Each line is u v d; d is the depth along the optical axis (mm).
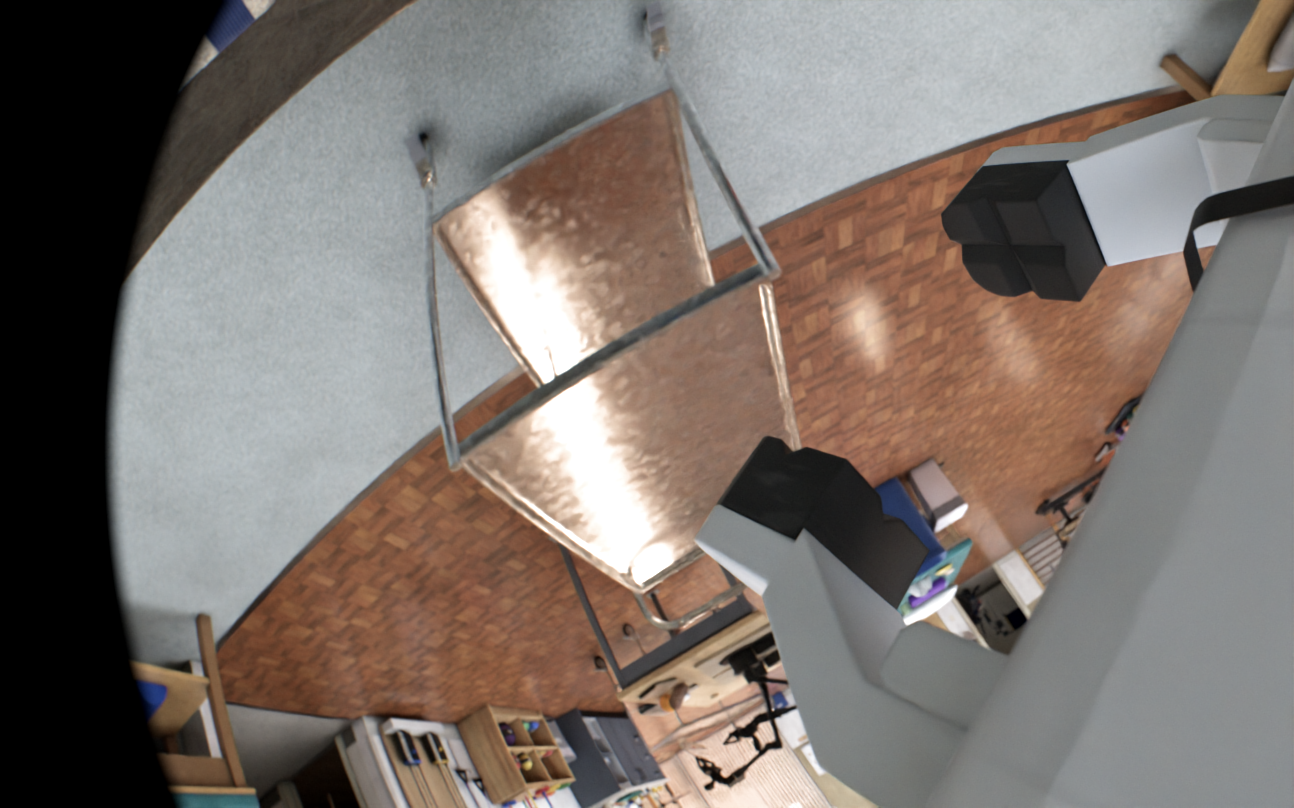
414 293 1012
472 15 637
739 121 1418
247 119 111
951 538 5225
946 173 2178
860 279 2437
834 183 1876
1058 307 3908
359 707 1883
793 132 1579
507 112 890
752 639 2657
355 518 1265
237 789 539
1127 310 4721
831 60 1428
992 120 2052
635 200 1139
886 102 1695
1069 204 89
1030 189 85
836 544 66
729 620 2468
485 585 2206
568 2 790
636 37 990
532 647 3042
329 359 869
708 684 2998
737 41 1190
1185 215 92
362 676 1772
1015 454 6500
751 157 1558
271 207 489
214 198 334
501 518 1978
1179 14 1996
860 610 61
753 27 1182
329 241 687
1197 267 62
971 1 1501
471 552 1960
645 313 1454
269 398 726
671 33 1046
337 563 1280
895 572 74
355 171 647
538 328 1202
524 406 709
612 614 3510
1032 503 9821
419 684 2279
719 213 1660
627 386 859
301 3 99
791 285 2190
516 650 2913
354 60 476
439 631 2133
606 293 1295
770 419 1254
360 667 1722
